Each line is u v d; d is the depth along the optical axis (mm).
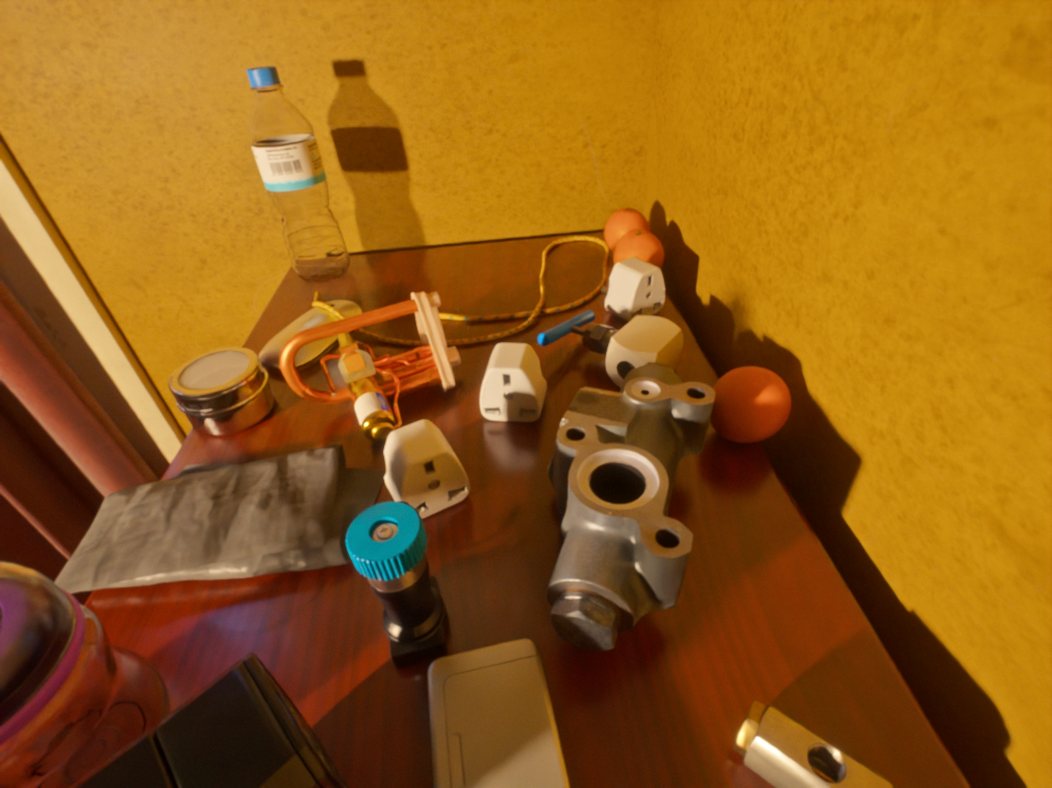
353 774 227
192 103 581
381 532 227
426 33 560
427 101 598
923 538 260
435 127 615
